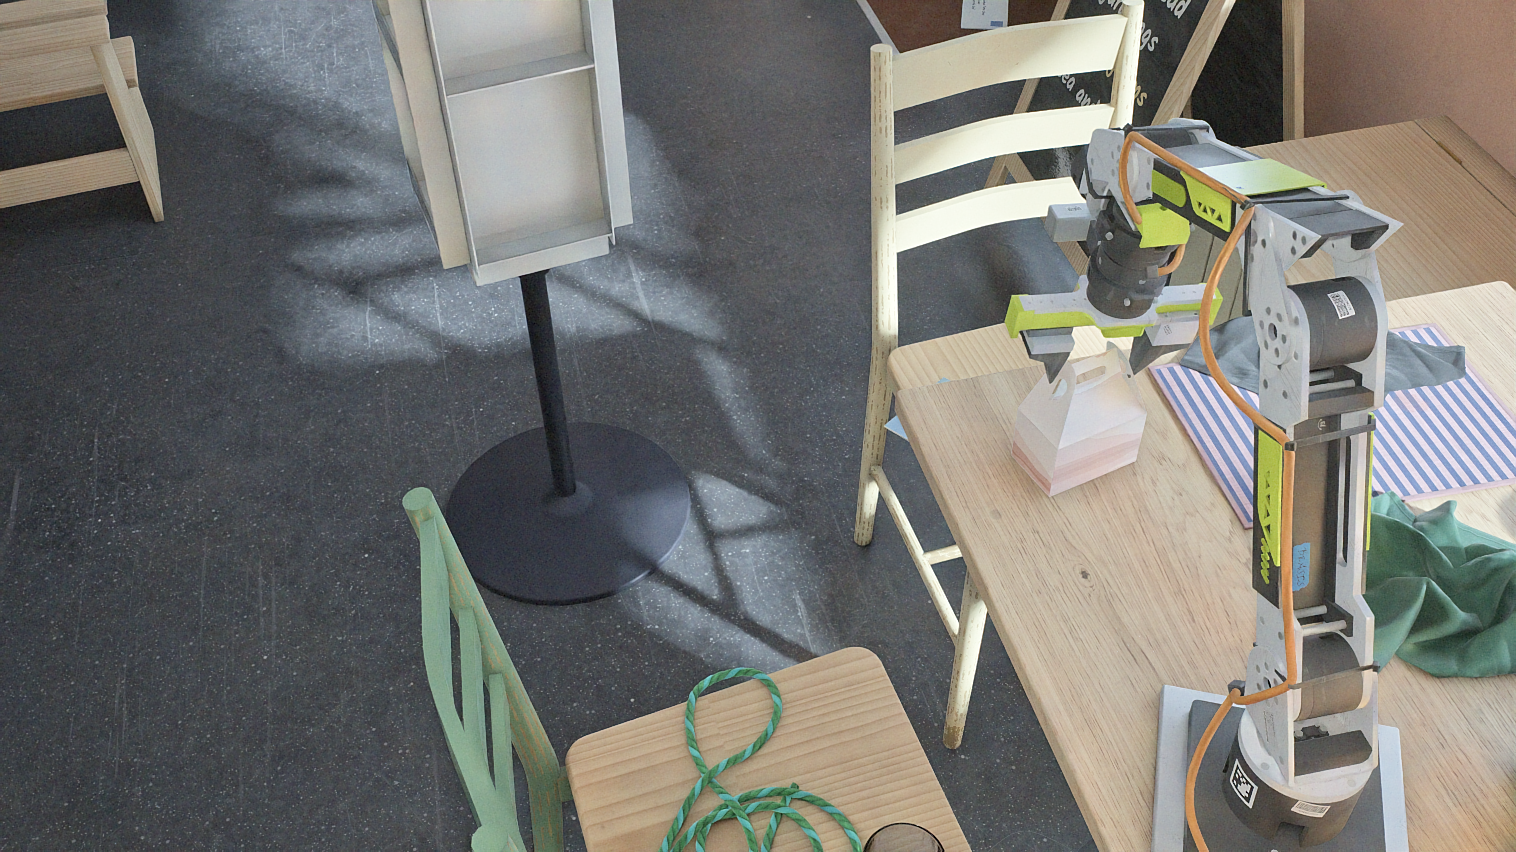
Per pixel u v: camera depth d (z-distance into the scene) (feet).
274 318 9.027
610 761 4.957
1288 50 7.835
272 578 7.508
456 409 8.404
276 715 6.896
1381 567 4.261
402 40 5.404
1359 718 3.424
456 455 8.132
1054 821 6.421
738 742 5.002
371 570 7.535
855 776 4.897
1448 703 3.935
